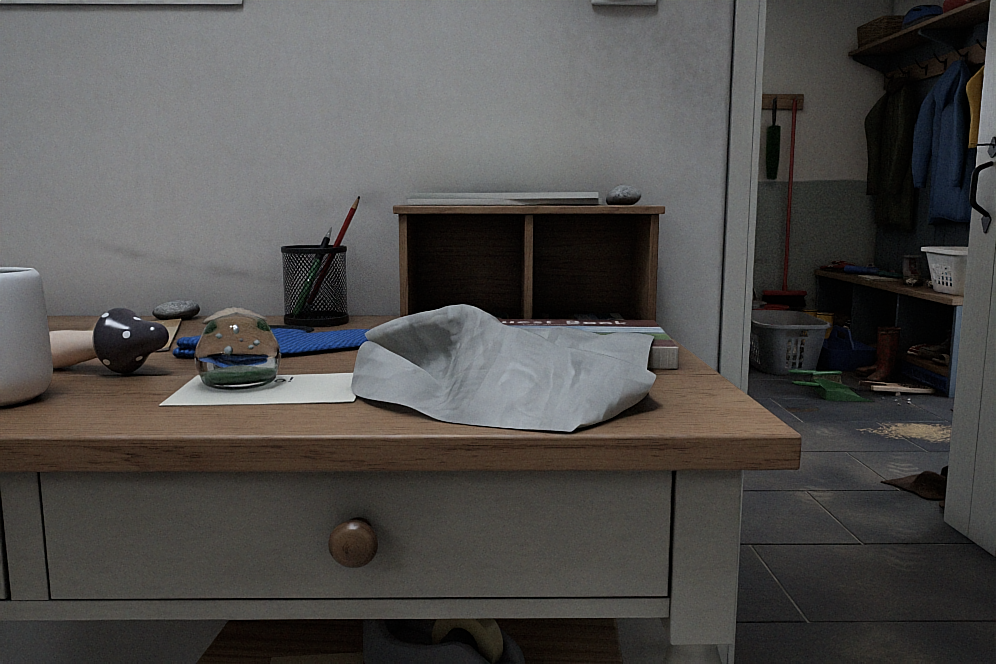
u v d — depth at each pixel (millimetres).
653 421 582
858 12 5007
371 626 776
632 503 589
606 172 1107
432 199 962
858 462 2820
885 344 3982
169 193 1106
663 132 1100
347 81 1085
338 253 1121
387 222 1115
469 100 1091
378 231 1116
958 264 3734
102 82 1082
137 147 1096
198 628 1204
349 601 601
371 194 1109
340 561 561
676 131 1100
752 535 2204
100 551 591
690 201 1115
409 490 586
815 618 1767
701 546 593
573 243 1096
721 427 567
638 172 1108
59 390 675
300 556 593
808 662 1598
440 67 1084
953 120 4068
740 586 1913
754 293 5173
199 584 595
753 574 1974
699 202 1115
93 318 1085
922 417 3406
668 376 730
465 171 1105
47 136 1092
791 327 4132
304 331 935
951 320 4214
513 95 1090
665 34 1080
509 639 764
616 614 605
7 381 610
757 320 4686
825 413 3469
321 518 588
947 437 3119
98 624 1202
